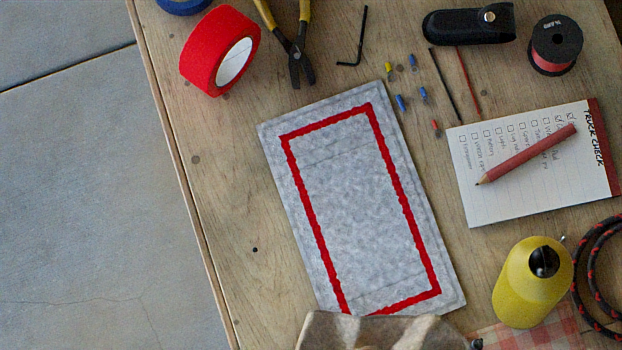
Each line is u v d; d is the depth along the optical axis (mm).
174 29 1387
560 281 1140
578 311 1349
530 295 1144
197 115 1374
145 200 2280
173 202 2279
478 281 1353
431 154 1370
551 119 1369
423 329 1318
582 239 1349
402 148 1366
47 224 2274
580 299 1341
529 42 1383
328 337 1336
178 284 2261
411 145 1371
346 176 1362
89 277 2262
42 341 2248
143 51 1384
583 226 1361
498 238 1359
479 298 1351
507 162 1355
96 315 2254
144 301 2257
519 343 1344
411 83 1379
